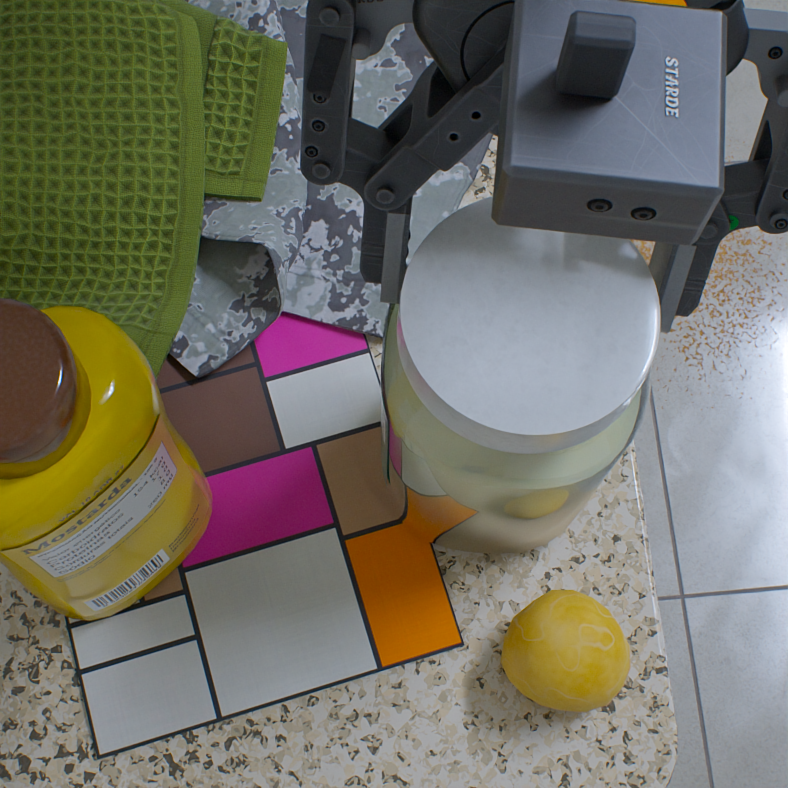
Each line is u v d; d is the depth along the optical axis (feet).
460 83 1.131
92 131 1.773
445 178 1.830
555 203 0.853
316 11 1.086
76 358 1.142
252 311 1.749
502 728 1.611
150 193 1.771
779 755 4.025
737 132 4.686
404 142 1.181
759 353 4.428
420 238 1.798
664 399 4.376
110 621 1.644
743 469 4.303
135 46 1.803
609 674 1.535
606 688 1.541
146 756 1.599
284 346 1.758
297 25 1.903
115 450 1.211
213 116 1.809
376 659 1.631
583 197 0.842
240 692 1.618
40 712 1.614
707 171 0.827
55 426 1.105
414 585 1.660
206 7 1.879
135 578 1.538
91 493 1.237
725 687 4.087
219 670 1.626
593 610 1.551
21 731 1.607
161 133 1.787
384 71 1.882
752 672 4.101
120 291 1.762
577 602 1.557
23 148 1.752
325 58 1.117
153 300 1.747
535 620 1.551
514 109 0.837
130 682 1.621
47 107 1.772
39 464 1.141
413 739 1.607
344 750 1.602
